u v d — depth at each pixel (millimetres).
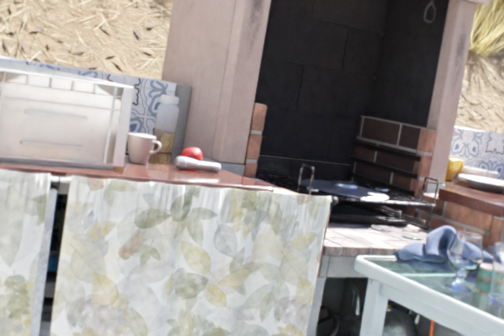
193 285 2124
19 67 2453
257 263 2225
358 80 3466
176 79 3005
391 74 3416
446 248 2383
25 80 1886
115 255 1993
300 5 3249
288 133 3325
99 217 1951
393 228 2916
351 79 3445
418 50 3283
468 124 4141
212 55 2774
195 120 2841
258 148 2731
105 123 2039
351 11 3384
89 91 1995
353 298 3007
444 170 3209
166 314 2099
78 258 1938
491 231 2803
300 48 3284
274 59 3233
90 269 1964
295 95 3311
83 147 2003
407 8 3361
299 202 2259
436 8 3210
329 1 3318
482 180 3409
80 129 1998
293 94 3305
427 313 2174
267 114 3256
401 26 3385
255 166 2738
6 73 1854
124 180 1967
